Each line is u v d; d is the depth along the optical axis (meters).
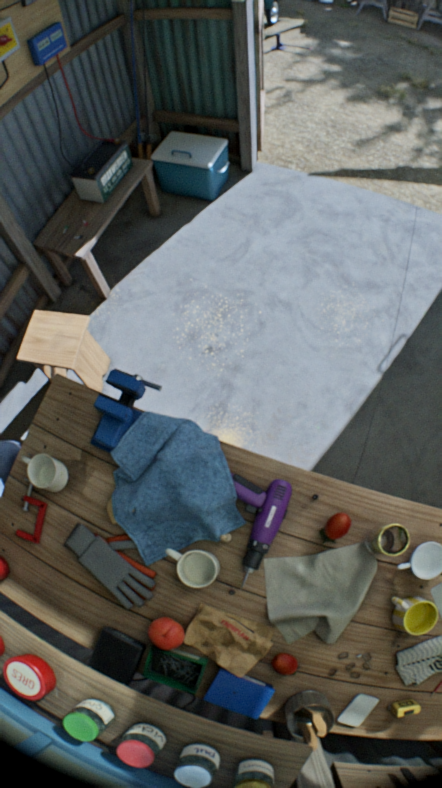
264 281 2.296
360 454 1.873
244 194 2.598
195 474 0.924
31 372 2.093
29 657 0.495
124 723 0.466
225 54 1.996
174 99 2.406
